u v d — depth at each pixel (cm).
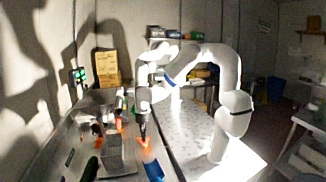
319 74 224.8
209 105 272.0
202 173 55.1
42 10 46.0
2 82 24.2
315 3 194.7
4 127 22.9
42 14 46.8
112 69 156.6
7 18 23.1
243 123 44.8
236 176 51.4
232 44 274.3
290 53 301.9
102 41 181.7
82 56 120.4
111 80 161.3
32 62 43.2
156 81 181.5
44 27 51.0
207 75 231.1
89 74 143.5
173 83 58.0
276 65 355.5
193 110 120.0
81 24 112.6
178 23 218.1
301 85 279.9
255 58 316.4
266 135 197.5
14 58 30.5
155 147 68.5
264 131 209.4
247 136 201.3
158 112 115.4
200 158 64.8
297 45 276.3
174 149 71.8
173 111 117.8
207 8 228.0
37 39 45.9
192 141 78.8
